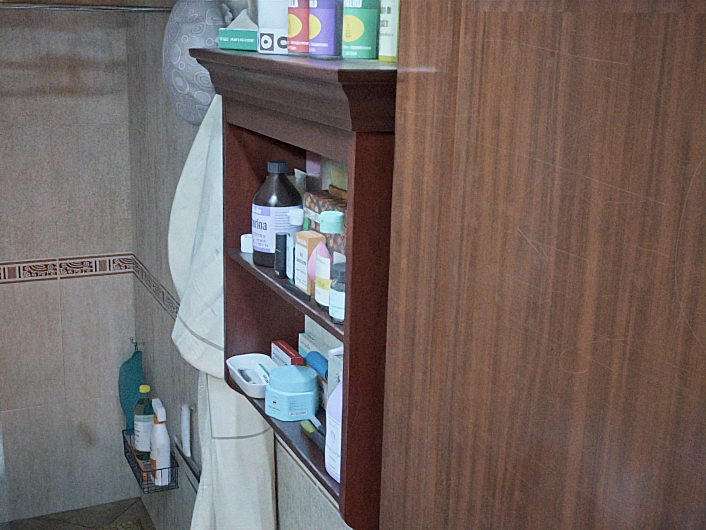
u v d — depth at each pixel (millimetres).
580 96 819
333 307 1292
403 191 1114
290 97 1316
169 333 2884
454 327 1046
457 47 994
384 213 1213
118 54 3121
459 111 1004
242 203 1706
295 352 1742
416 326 1114
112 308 3322
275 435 2040
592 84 804
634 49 756
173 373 2878
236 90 1545
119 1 3082
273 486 2026
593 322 830
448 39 999
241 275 1740
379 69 1112
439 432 1102
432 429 1107
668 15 720
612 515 830
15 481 3324
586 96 812
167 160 2728
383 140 1187
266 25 1440
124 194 3242
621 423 809
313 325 1783
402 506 1187
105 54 3104
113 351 3361
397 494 1197
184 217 1946
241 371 1742
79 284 3252
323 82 1155
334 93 1155
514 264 929
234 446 1983
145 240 3091
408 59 1076
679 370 742
